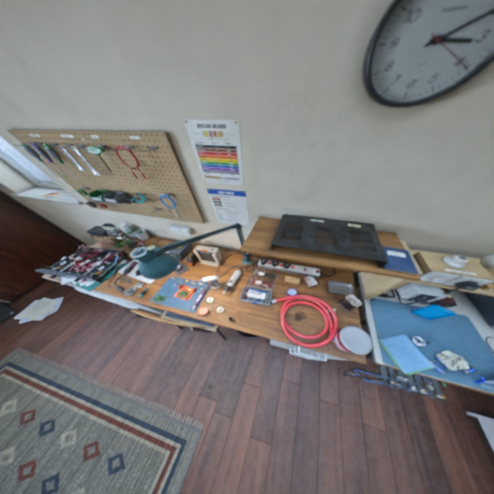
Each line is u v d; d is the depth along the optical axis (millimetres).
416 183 581
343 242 648
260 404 1072
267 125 545
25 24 481
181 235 1323
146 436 973
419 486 834
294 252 689
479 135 444
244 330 826
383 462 891
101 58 504
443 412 1029
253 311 901
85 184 1033
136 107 597
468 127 437
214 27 401
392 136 490
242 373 1197
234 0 362
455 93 395
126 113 624
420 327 820
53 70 563
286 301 929
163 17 407
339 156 569
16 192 1406
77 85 584
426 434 963
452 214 642
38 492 838
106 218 1395
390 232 781
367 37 361
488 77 366
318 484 843
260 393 1112
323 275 1080
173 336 1398
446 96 402
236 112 535
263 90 475
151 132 641
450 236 727
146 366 1240
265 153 622
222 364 1240
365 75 384
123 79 535
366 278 989
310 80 435
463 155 487
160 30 426
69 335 1419
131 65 500
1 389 1149
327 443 944
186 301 951
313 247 629
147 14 409
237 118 549
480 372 681
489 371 683
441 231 717
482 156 478
